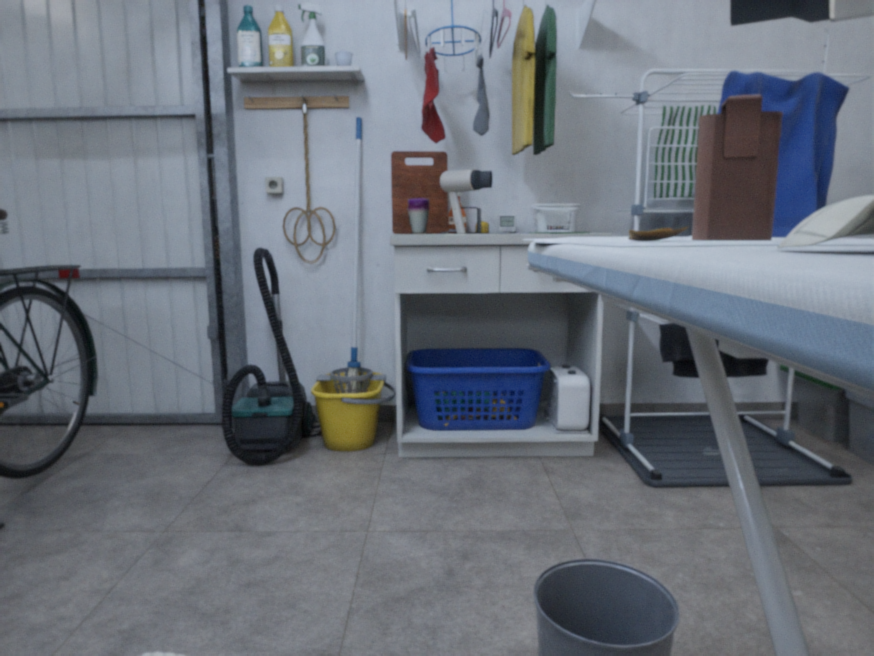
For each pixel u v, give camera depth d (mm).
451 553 1607
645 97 2100
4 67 2473
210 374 2690
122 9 2436
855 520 1757
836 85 1813
